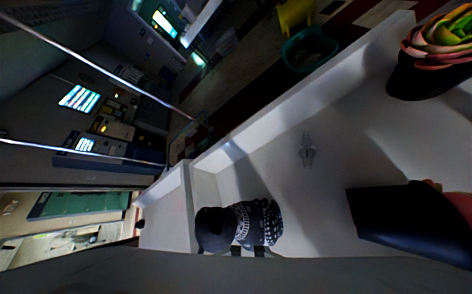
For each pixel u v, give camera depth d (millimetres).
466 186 145
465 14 127
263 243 222
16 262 3826
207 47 3549
